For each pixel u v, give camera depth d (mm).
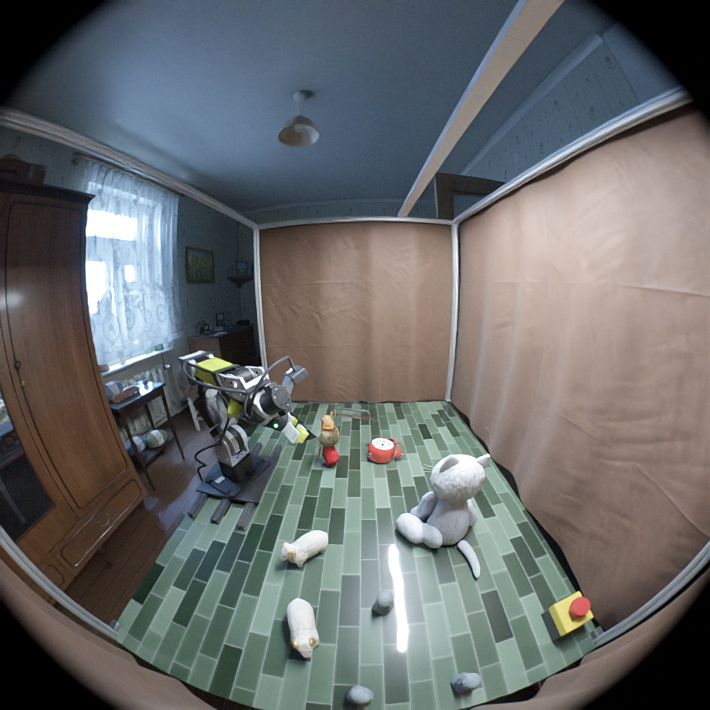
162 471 1468
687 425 110
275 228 1005
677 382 139
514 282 607
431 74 854
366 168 2366
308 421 1014
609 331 279
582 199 285
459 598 283
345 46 673
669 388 154
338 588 337
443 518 413
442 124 1404
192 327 2651
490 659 141
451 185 1221
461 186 1215
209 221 2783
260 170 2217
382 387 1165
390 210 3423
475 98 219
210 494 544
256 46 591
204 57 559
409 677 146
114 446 934
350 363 1156
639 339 216
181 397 2406
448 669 146
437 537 396
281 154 1937
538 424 505
